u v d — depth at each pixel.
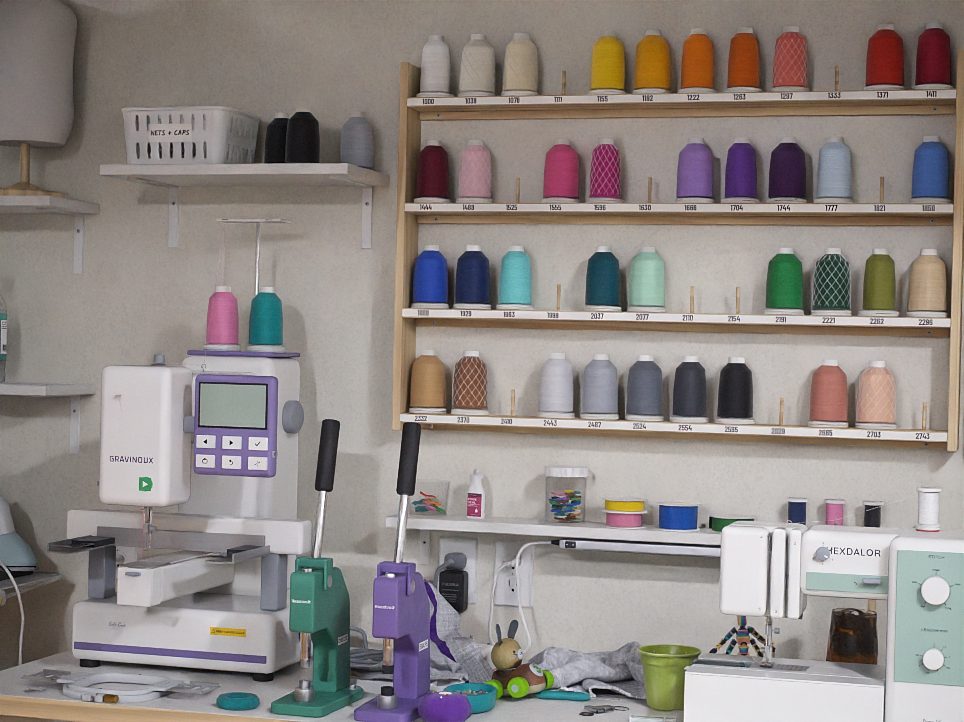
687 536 2.963
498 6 3.152
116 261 3.358
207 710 2.618
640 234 3.084
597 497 3.107
